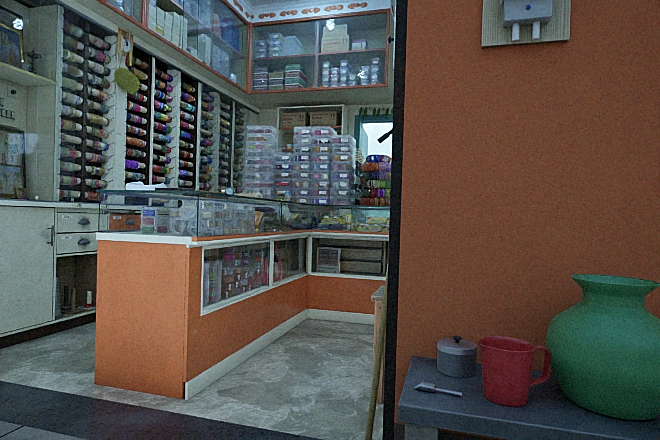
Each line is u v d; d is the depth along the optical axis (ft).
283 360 8.155
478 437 3.903
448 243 3.973
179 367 6.341
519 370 2.958
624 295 2.906
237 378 7.194
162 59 12.330
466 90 3.925
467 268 3.926
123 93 11.055
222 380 7.088
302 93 16.042
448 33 3.968
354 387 6.964
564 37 3.644
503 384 2.988
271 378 7.240
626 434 2.646
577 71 3.672
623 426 2.750
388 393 4.634
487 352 3.058
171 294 6.376
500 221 3.847
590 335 2.862
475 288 3.907
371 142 28.751
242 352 7.953
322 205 11.307
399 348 4.101
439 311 3.997
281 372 7.530
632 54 3.559
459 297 3.947
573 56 3.681
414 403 2.999
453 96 3.957
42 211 8.973
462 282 3.939
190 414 5.862
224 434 5.359
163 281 6.415
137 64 11.815
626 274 3.574
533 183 3.771
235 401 6.310
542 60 3.748
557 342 3.059
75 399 6.216
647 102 3.530
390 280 4.625
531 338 3.778
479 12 3.892
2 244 8.191
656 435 2.645
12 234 8.372
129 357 6.589
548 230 3.738
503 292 3.841
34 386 6.624
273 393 6.634
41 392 6.416
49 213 9.132
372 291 11.123
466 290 3.929
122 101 11.030
